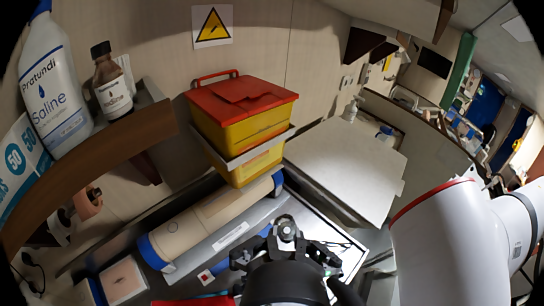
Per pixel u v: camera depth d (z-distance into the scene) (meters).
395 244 0.085
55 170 0.066
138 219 0.336
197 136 0.321
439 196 0.063
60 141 0.084
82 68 0.115
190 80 0.288
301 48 0.446
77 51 0.091
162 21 0.176
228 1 0.226
